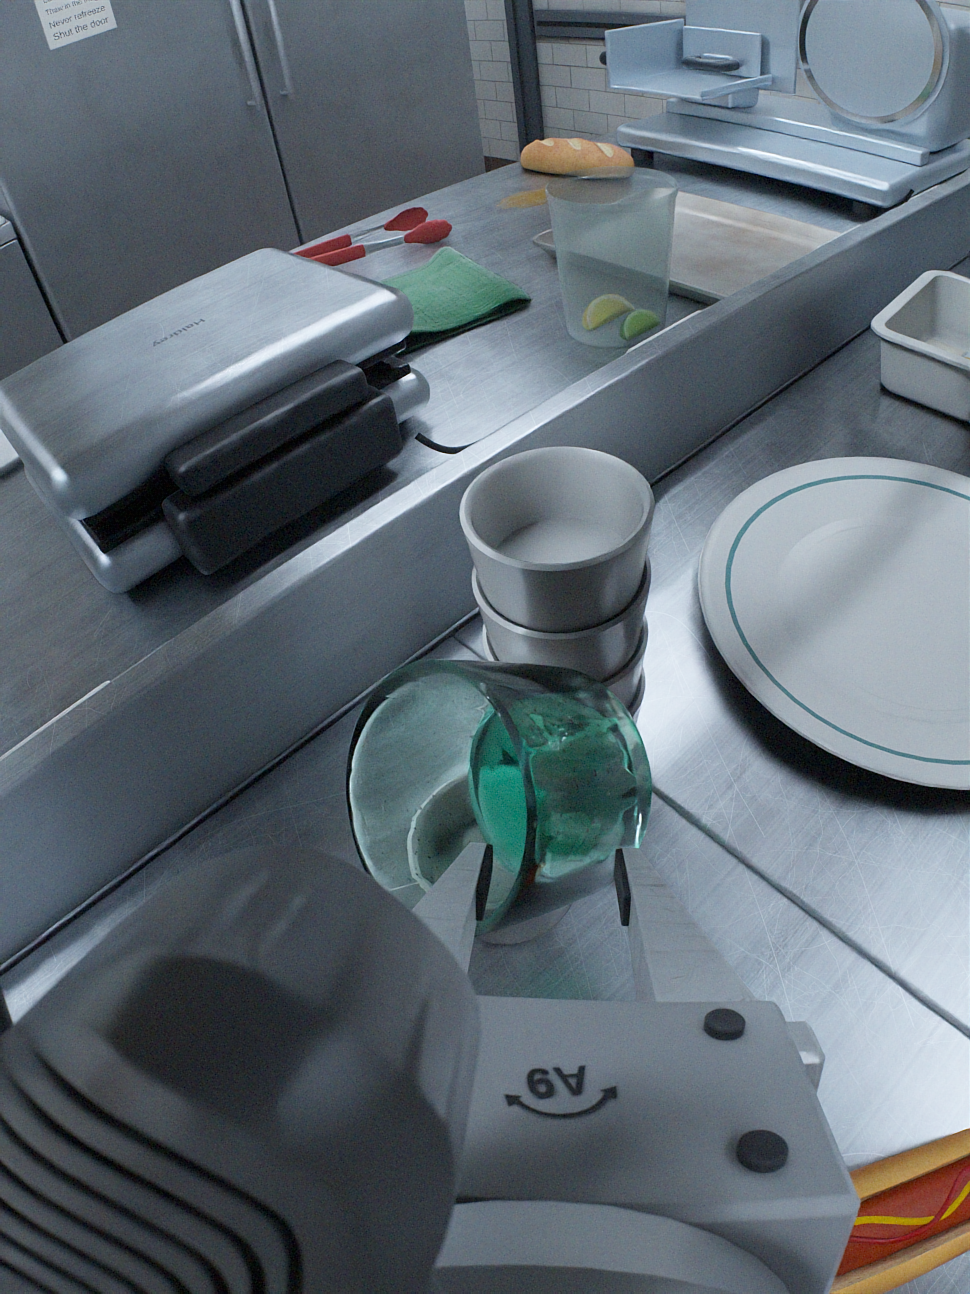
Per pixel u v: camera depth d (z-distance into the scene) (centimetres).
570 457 33.6
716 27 99.4
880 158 90.3
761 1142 7.9
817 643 43.6
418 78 202.7
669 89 96.5
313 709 43.6
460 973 5.1
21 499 65.5
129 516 51.5
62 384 53.2
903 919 33.1
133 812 37.9
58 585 56.4
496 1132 8.5
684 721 42.1
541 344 70.8
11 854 33.5
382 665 45.8
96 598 54.7
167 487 52.6
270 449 50.9
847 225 85.9
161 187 174.4
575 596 30.0
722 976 15.3
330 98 189.7
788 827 37.2
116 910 38.1
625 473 32.3
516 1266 5.8
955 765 36.1
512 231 91.6
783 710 39.4
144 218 176.1
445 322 73.7
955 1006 30.0
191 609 52.6
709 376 53.7
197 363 51.5
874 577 46.4
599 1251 6.5
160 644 50.7
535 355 69.5
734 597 45.5
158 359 53.0
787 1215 7.1
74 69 143.4
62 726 33.7
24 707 48.4
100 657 50.6
